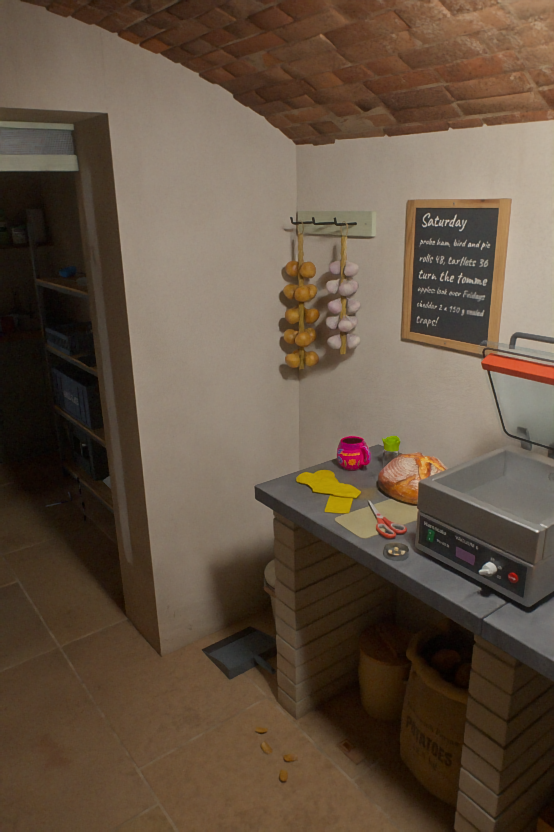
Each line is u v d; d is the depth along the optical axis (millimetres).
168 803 1913
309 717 2220
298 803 1904
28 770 2035
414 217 1921
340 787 1952
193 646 2588
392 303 2088
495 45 1368
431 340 1965
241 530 2613
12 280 4657
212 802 1913
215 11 1561
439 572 1500
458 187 1790
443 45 1437
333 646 2235
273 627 2691
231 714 2241
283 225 2356
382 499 1866
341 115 1962
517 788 1550
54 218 4529
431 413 2053
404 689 2136
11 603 2892
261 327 2414
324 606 2144
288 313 2319
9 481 4163
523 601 1342
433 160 1839
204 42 1769
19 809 1903
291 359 2369
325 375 2447
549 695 1520
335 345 2169
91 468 3906
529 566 1311
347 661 2298
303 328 2380
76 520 3634
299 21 1519
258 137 2200
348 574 2172
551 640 1263
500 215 1684
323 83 1805
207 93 2049
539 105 1512
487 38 1356
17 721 2230
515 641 1275
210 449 2415
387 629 2219
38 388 4390
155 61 1923
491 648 1410
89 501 3861
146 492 2293
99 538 3434
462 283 1837
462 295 1846
